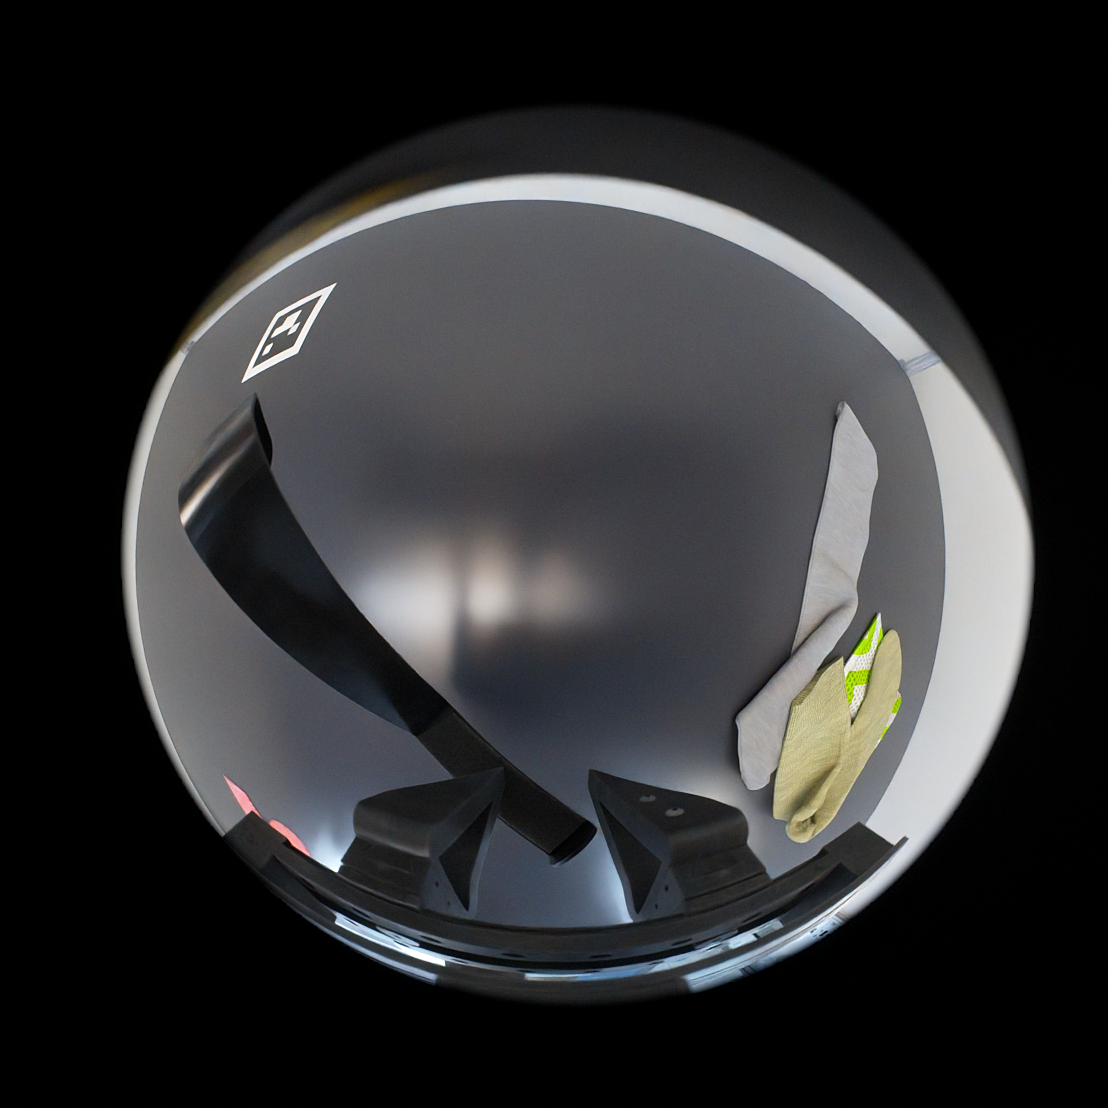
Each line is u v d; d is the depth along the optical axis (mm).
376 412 174
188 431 123
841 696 203
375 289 172
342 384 170
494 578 183
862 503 226
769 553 209
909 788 197
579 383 194
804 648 201
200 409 128
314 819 144
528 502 187
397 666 98
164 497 111
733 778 202
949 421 219
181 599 124
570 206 202
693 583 199
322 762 156
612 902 183
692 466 202
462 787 80
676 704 196
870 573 230
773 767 204
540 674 185
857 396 243
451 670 177
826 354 238
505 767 122
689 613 198
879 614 227
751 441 211
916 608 253
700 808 61
